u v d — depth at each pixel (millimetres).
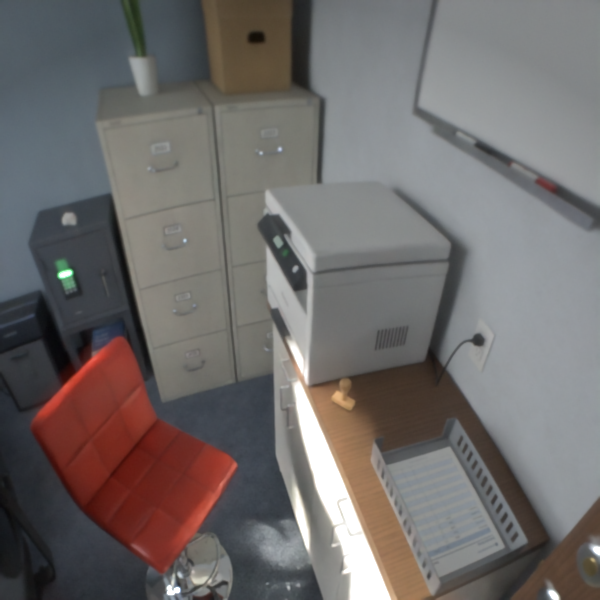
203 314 2017
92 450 1172
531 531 910
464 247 961
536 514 935
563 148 621
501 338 928
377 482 976
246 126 1417
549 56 616
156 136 1340
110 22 1461
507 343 912
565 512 843
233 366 2326
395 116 1058
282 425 1701
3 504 1015
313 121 1472
